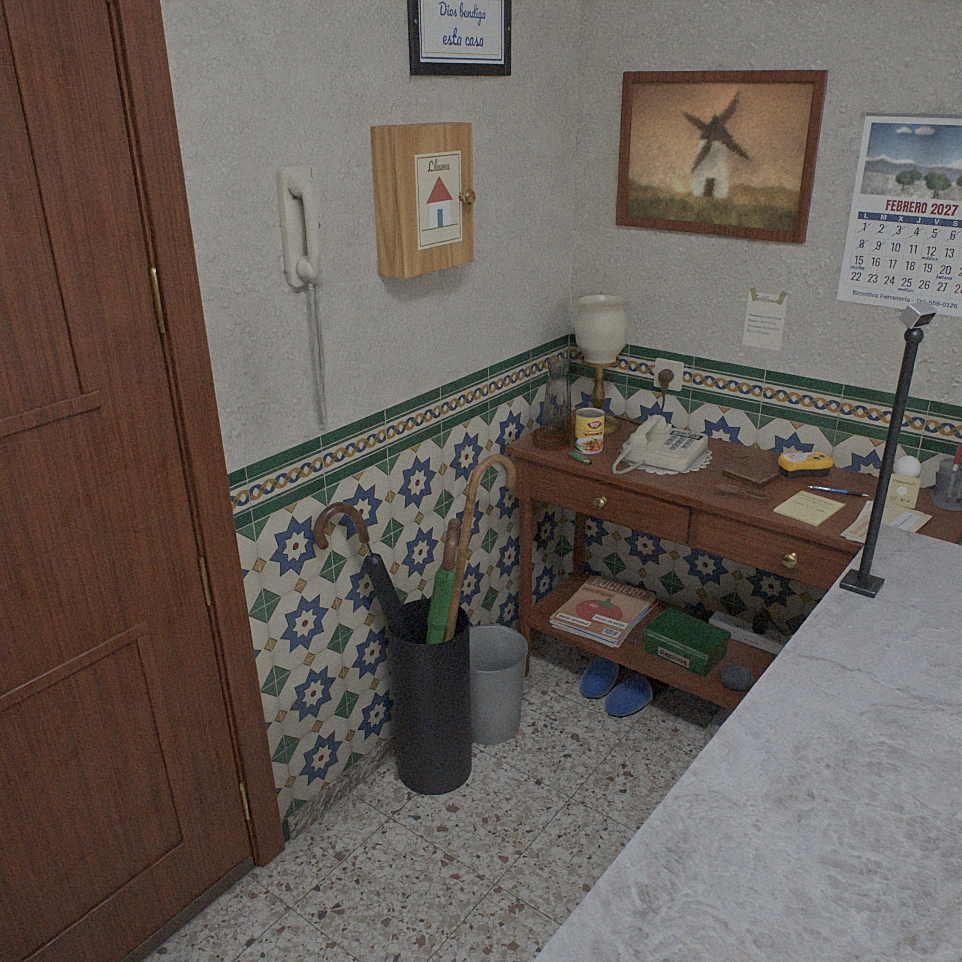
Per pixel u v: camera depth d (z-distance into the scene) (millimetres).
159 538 1547
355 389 1856
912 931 856
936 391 1965
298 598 1878
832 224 1977
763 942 849
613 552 2715
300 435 1759
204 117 1400
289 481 1767
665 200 2198
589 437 2226
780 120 1959
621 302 2302
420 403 2049
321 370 1748
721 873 926
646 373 2418
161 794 1703
